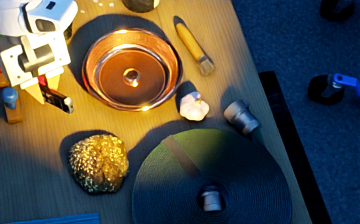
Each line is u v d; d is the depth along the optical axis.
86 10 1.357
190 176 1.125
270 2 2.467
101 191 1.138
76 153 1.146
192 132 1.176
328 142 2.170
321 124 2.205
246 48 1.342
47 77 1.049
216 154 1.156
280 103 2.246
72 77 1.268
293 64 2.325
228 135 1.180
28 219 1.111
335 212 2.040
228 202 1.119
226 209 1.105
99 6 1.365
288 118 2.206
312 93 2.229
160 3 1.384
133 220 1.117
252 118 1.205
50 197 1.135
